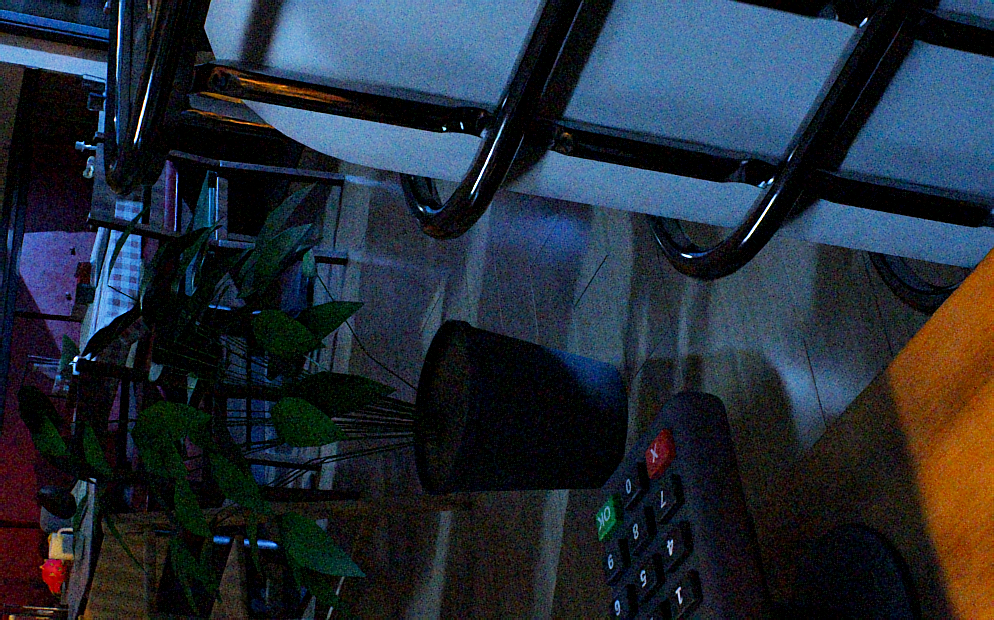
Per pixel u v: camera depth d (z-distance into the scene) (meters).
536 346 3.168
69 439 6.376
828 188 1.162
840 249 2.497
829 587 0.669
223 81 1.020
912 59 1.110
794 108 1.127
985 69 1.126
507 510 3.702
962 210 1.191
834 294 2.494
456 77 1.067
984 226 1.212
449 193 4.483
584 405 3.109
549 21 1.003
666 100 1.106
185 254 3.015
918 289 1.327
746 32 1.074
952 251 1.274
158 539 3.667
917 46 1.103
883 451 0.660
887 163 1.176
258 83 1.022
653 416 3.042
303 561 2.865
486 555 3.790
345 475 5.106
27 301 6.722
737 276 2.804
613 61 1.076
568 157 1.136
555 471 3.116
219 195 5.530
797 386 2.560
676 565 0.627
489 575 3.752
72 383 5.805
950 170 1.190
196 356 6.422
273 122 1.132
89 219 5.199
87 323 5.984
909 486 0.640
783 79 1.107
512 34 1.049
